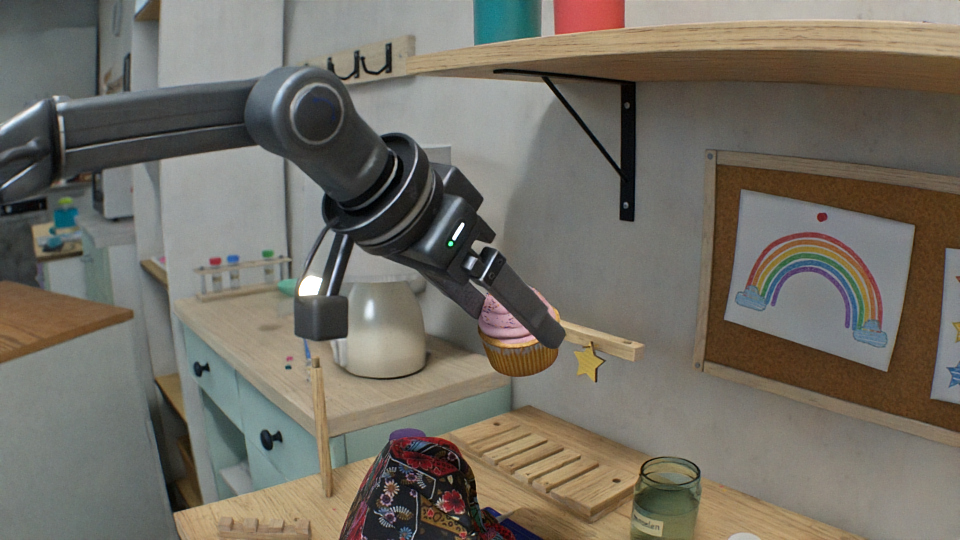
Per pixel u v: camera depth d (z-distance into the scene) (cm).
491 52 62.3
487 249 40.9
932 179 51.4
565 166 91.1
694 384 79.2
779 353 68.4
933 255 52.7
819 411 65.8
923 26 31.2
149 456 145.9
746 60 47.7
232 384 118.6
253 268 160.4
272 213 161.2
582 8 58.3
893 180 54.9
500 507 72.9
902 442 57.7
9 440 108.0
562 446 83.8
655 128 78.4
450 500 51.7
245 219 156.9
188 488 191.1
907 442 57.2
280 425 100.8
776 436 70.5
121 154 29.6
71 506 122.7
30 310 137.6
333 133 33.3
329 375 99.4
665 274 80.7
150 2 143.9
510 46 60.1
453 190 40.9
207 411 150.4
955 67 33.1
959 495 52.0
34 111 24.9
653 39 47.8
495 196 103.3
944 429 52.7
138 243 178.1
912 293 55.0
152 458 147.0
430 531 50.3
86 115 27.7
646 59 53.0
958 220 50.0
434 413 95.6
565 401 97.7
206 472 159.6
